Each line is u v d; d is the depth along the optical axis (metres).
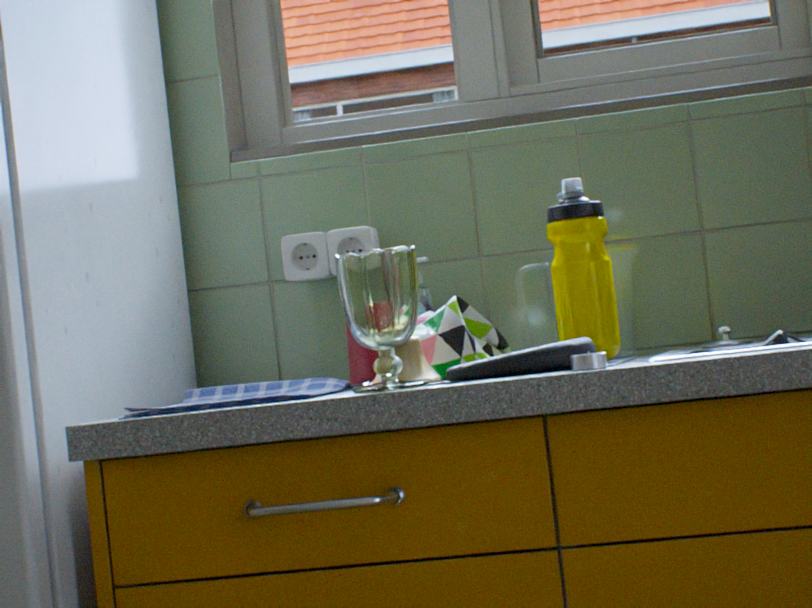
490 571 1.939
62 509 2.032
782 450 1.884
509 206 2.526
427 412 1.913
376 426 1.923
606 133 2.504
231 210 2.601
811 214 2.450
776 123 2.460
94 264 2.219
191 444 1.961
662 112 2.488
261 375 2.590
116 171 2.336
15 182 2.014
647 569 1.909
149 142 2.481
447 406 1.909
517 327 2.522
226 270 2.601
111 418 2.215
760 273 2.462
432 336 2.135
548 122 2.517
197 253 2.609
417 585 1.954
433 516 1.951
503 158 2.528
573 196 2.178
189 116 2.613
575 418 1.924
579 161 2.509
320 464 1.975
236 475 1.992
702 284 2.476
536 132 2.520
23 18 2.086
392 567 1.959
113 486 2.018
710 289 2.474
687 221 2.480
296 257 2.555
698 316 2.477
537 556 1.930
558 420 1.927
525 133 2.523
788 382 1.844
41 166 2.087
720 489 1.895
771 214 2.460
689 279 2.479
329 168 2.576
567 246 2.161
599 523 1.918
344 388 2.272
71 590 2.031
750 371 1.851
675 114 2.485
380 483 1.962
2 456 1.944
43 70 2.128
